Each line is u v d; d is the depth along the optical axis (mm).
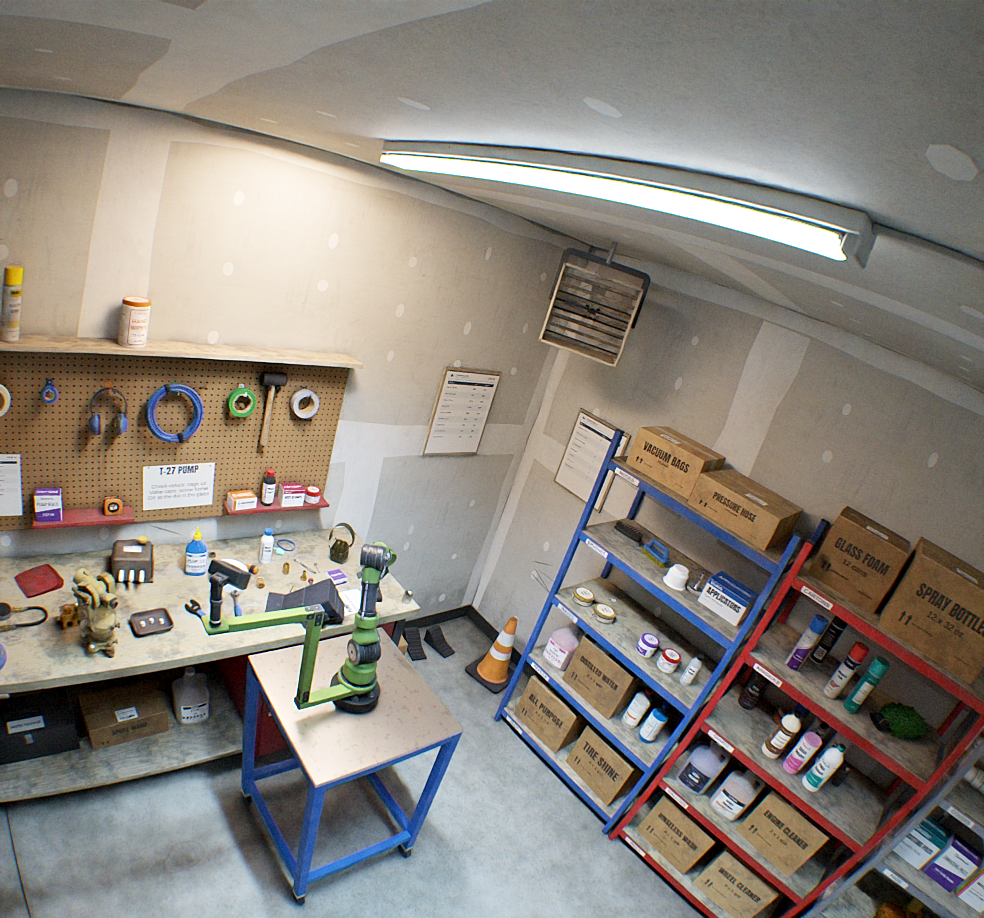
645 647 2400
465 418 2977
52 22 513
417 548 3234
